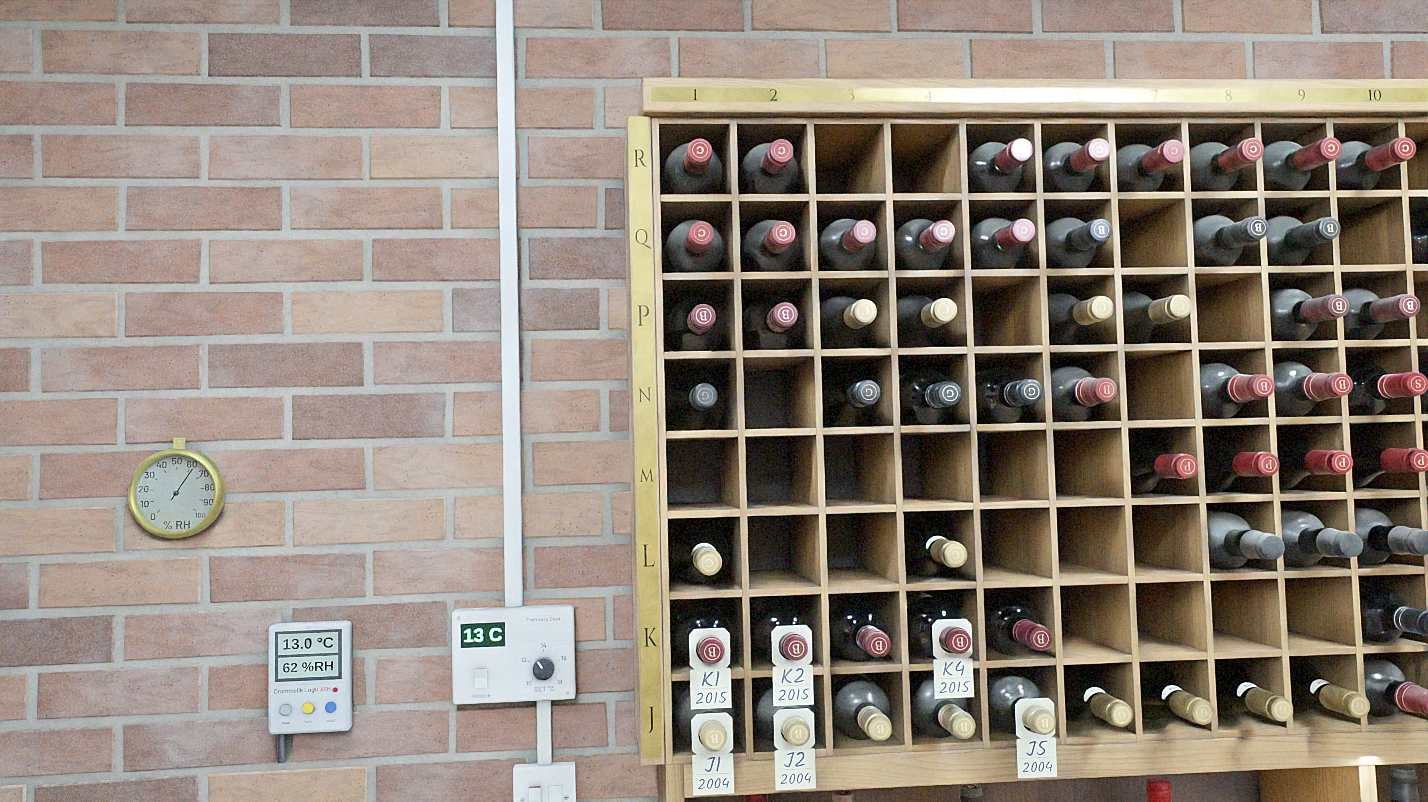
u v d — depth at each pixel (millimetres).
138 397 1656
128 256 1663
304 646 1626
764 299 1513
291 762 1646
